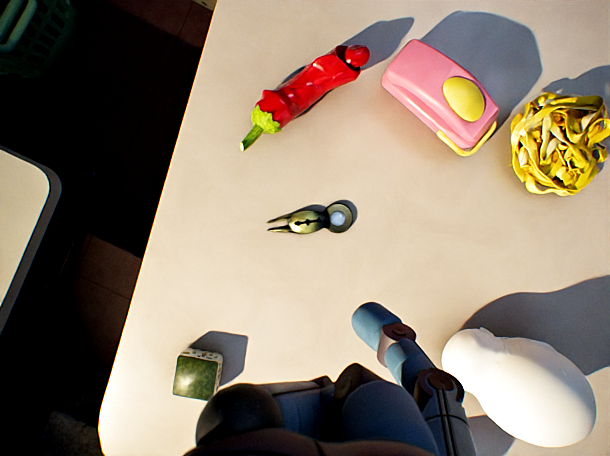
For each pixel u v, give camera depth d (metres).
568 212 0.344
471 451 0.107
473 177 0.342
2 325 0.673
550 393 0.274
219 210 0.345
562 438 0.277
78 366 1.127
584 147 0.311
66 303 1.110
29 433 1.145
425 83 0.289
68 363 1.126
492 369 0.303
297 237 0.347
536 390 0.277
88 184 1.038
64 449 0.949
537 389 0.277
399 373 0.145
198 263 0.350
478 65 0.333
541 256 0.348
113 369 0.359
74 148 1.072
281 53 0.333
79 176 1.078
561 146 0.309
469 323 0.353
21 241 0.636
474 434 0.363
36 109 1.063
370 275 0.350
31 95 1.060
